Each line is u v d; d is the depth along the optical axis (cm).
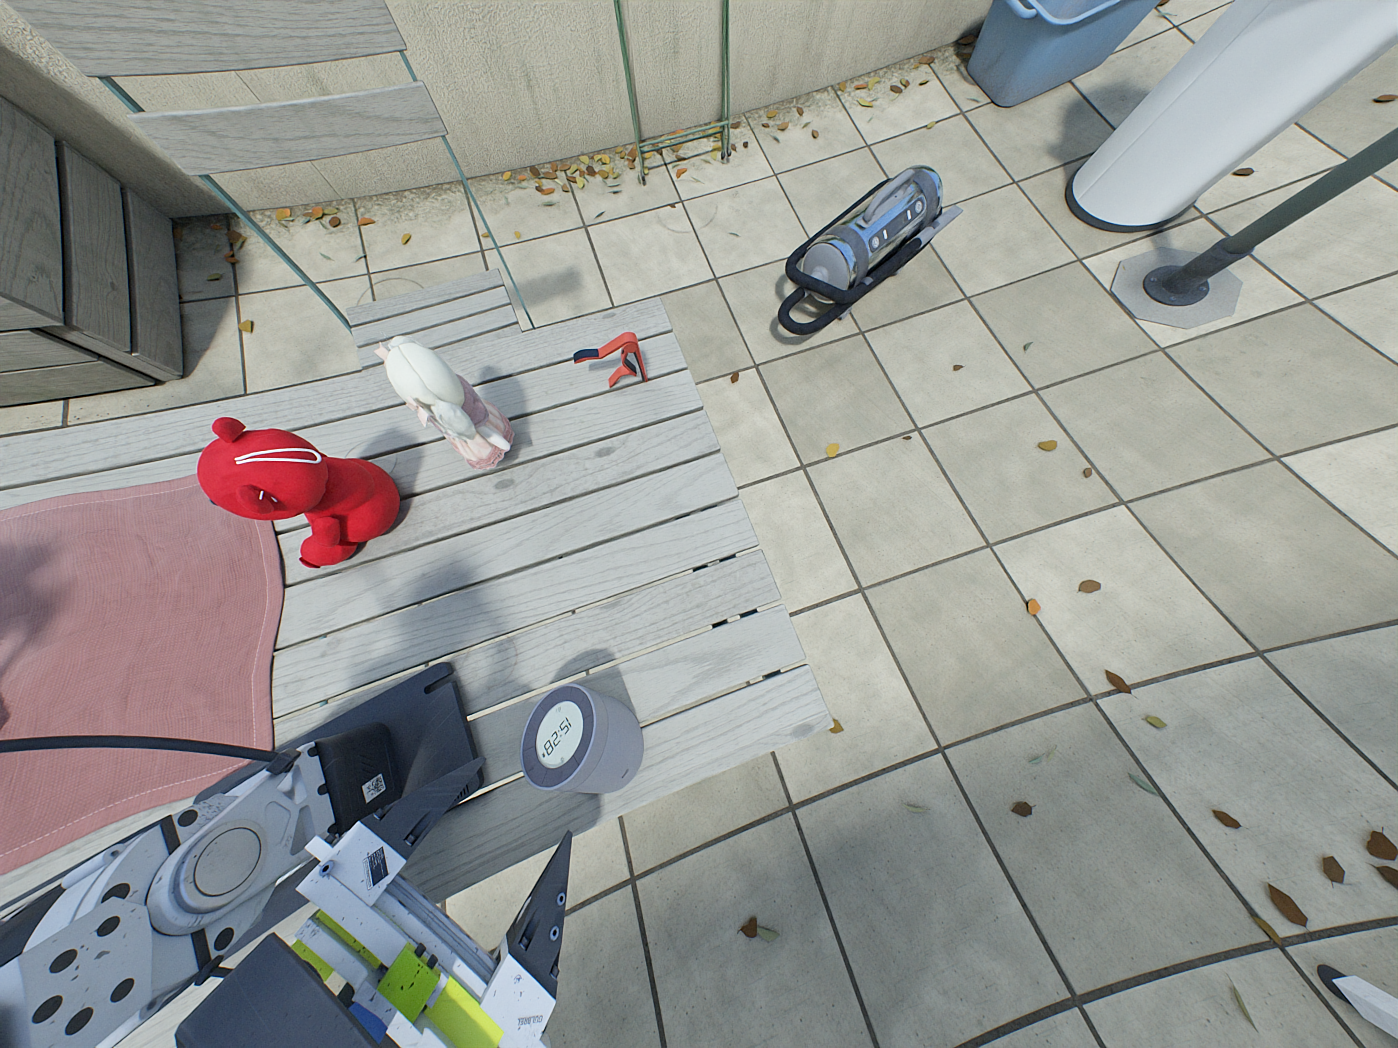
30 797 41.6
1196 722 107.4
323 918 27.0
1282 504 124.2
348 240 158.5
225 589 46.7
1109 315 145.2
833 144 174.1
